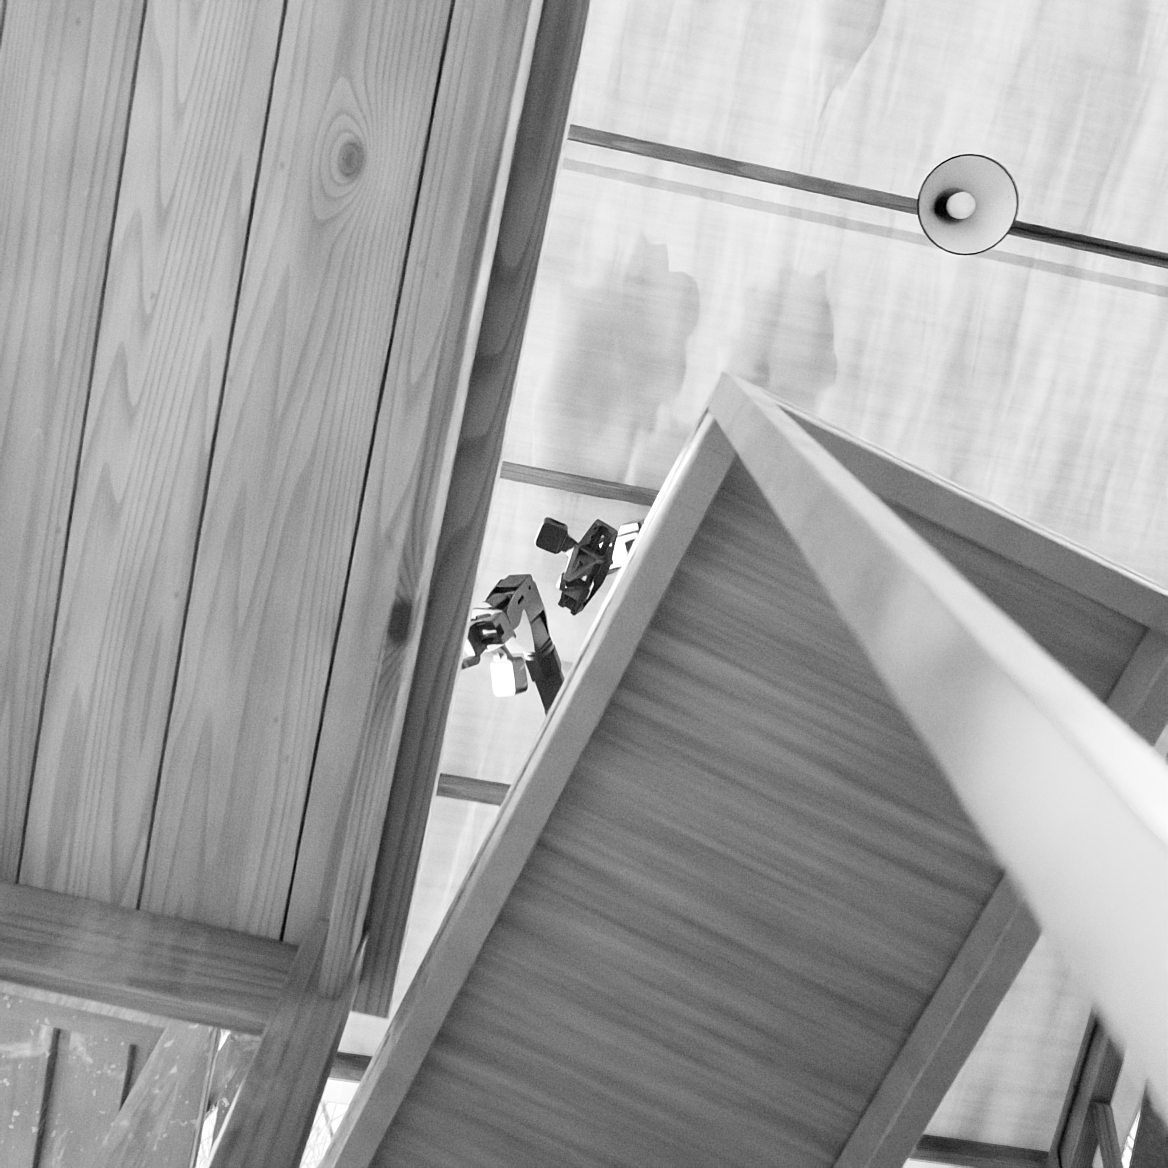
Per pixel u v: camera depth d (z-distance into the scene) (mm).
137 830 768
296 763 757
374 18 691
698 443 663
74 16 699
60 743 762
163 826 767
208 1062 904
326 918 771
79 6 698
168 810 765
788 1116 744
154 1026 859
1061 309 1997
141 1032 859
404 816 758
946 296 1973
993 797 195
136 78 708
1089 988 152
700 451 655
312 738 754
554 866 728
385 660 666
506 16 615
